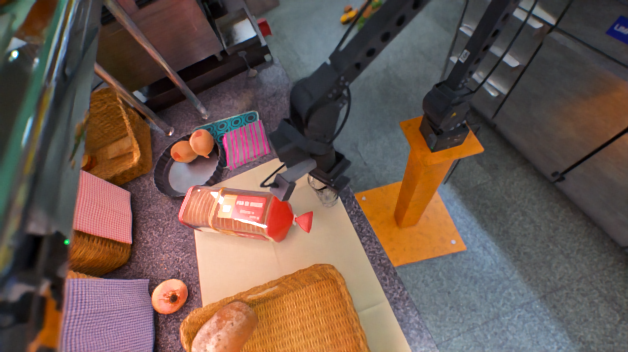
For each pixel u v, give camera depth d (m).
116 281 0.569
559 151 1.196
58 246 0.236
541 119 1.211
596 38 0.900
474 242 1.335
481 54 0.489
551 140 1.210
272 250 0.659
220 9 1.223
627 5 0.773
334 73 0.357
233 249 0.684
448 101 0.553
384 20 0.337
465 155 0.694
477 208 1.410
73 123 0.316
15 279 0.196
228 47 1.051
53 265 0.225
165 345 0.610
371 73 2.066
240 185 0.777
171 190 0.826
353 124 1.868
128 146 0.942
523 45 1.138
